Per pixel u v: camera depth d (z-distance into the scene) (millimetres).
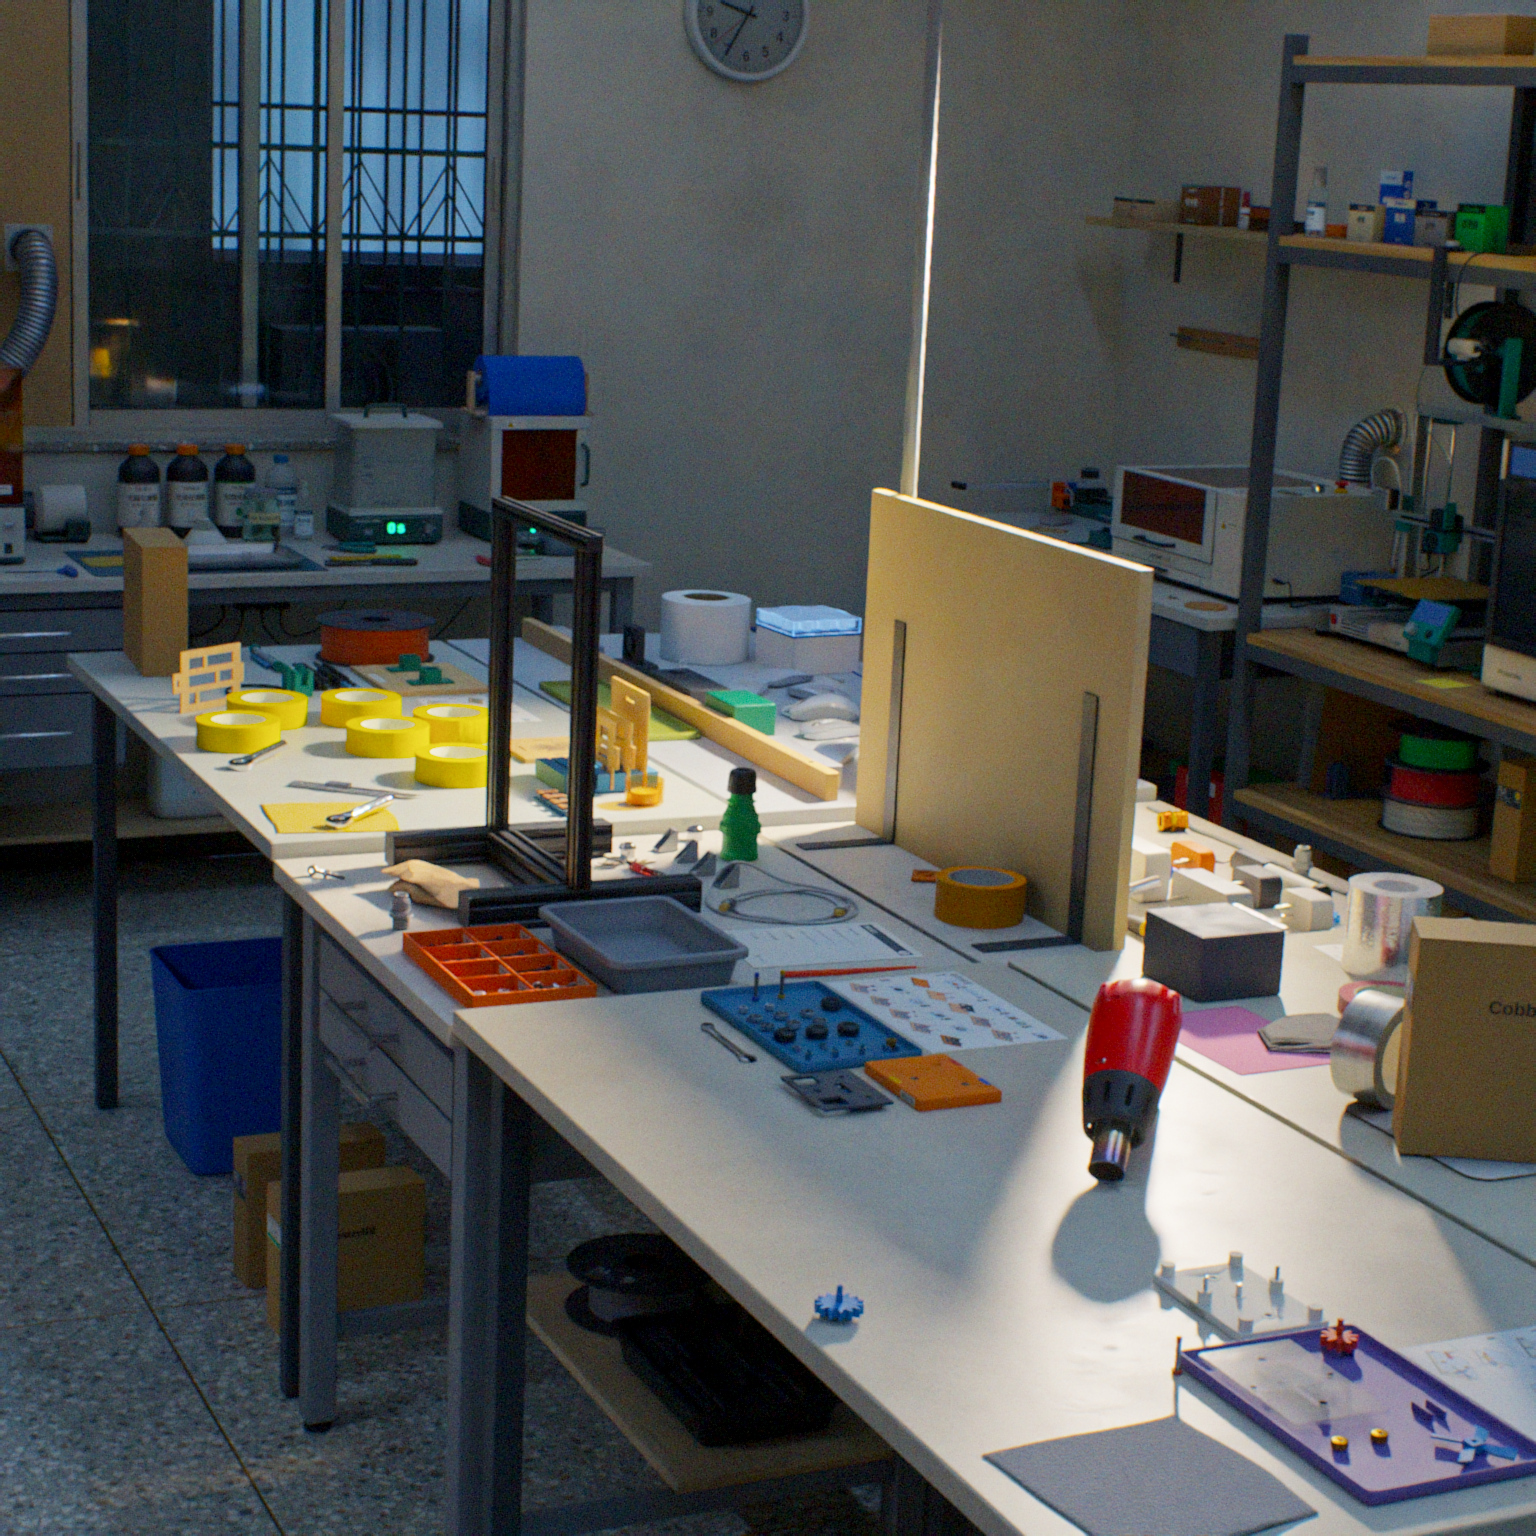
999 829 3587
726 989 3076
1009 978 3201
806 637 4869
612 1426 3818
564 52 6495
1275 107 6589
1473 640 5461
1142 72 7091
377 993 3351
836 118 6805
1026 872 3531
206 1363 3950
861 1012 3023
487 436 6344
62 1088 5007
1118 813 3327
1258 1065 2939
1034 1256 2416
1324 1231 2499
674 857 3719
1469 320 5513
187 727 4272
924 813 3769
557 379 6393
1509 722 5014
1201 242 6895
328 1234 3701
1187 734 7064
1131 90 7116
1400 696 5292
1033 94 7006
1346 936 3285
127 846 6480
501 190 6568
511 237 6564
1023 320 7132
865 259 6917
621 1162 2588
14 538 5800
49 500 6098
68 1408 3796
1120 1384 2176
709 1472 3331
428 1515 3554
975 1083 2808
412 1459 3699
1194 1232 2484
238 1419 3788
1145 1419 2118
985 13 6906
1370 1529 1964
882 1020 3031
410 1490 3616
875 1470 3415
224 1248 4347
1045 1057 2935
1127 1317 2299
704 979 3174
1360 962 3263
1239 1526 1955
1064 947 3404
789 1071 2856
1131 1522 1957
